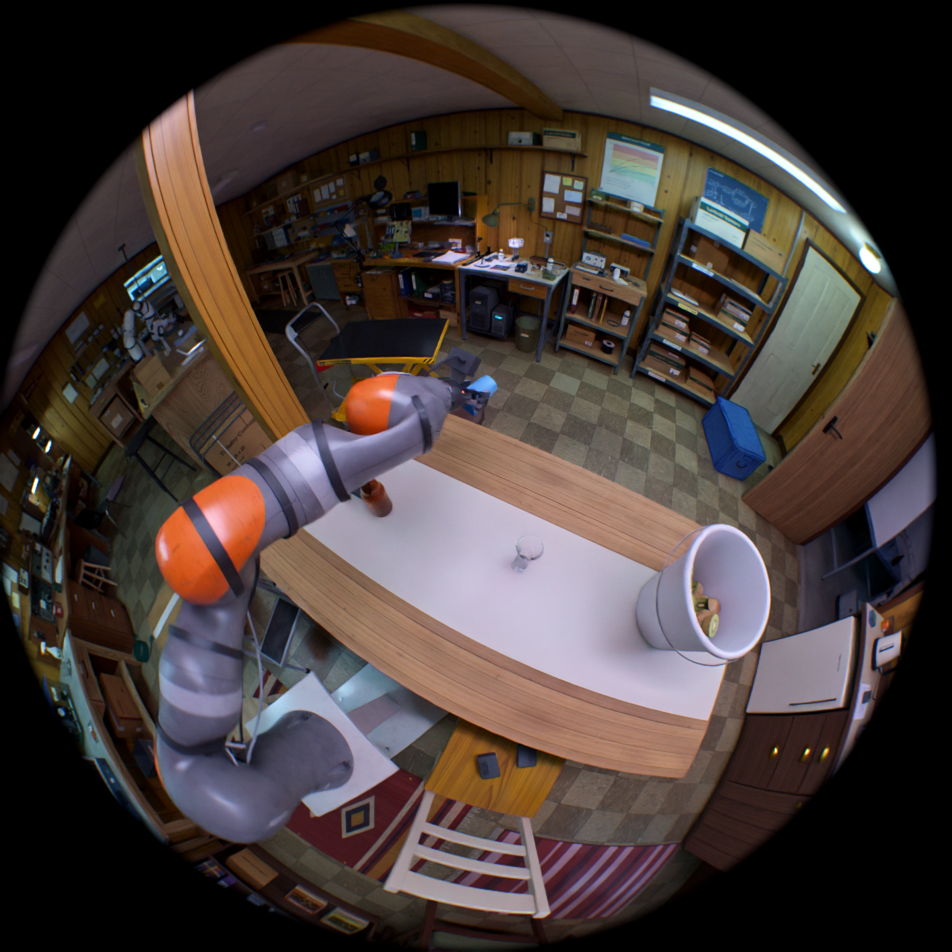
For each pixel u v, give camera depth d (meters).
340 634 0.634
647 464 1.778
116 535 1.463
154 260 1.673
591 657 0.587
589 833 0.577
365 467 0.407
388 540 0.774
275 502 0.308
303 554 0.750
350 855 0.488
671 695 0.493
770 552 1.324
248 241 3.009
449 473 0.889
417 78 0.450
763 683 0.759
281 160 1.409
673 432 1.939
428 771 0.885
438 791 0.568
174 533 0.205
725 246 1.021
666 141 0.683
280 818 0.150
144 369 0.928
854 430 0.546
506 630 0.641
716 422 1.776
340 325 2.925
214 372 1.438
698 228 0.984
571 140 0.996
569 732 0.487
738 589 0.464
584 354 2.462
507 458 0.914
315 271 2.990
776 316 1.179
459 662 0.603
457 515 0.811
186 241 0.238
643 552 0.728
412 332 1.540
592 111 0.725
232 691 0.227
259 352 0.556
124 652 0.838
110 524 1.523
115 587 1.176
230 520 0.254
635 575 0.692
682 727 0.431
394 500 0.840
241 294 0.431
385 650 0.617
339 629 0.641
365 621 0.656
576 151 1.064
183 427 1.354
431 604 0.680
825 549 1.201
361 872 0.405
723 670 0.492
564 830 0.620
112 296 1.265
